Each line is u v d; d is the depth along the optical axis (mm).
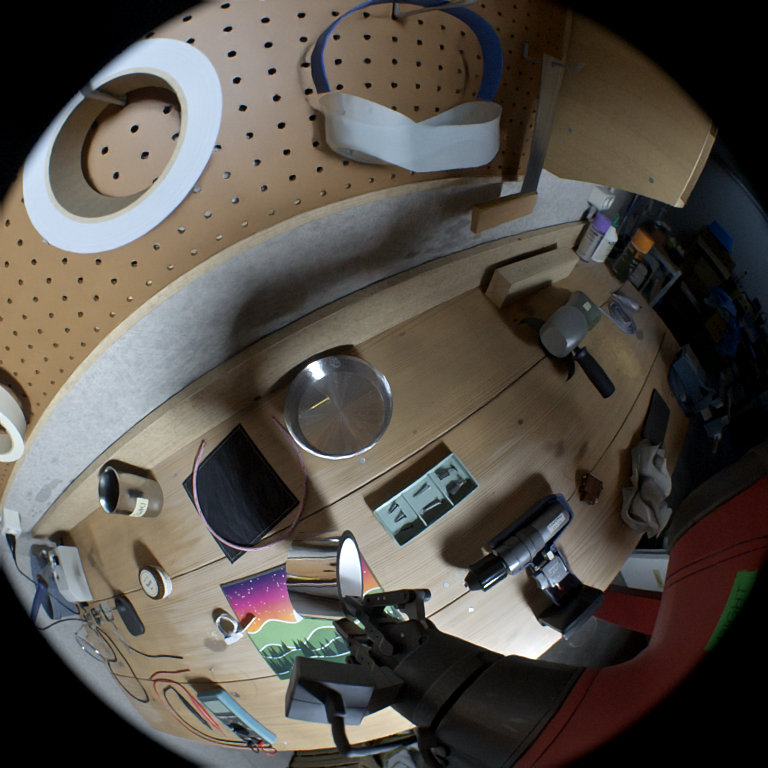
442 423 377
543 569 243
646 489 270
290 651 223
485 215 254
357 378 395
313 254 269
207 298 228
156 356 231
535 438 363
